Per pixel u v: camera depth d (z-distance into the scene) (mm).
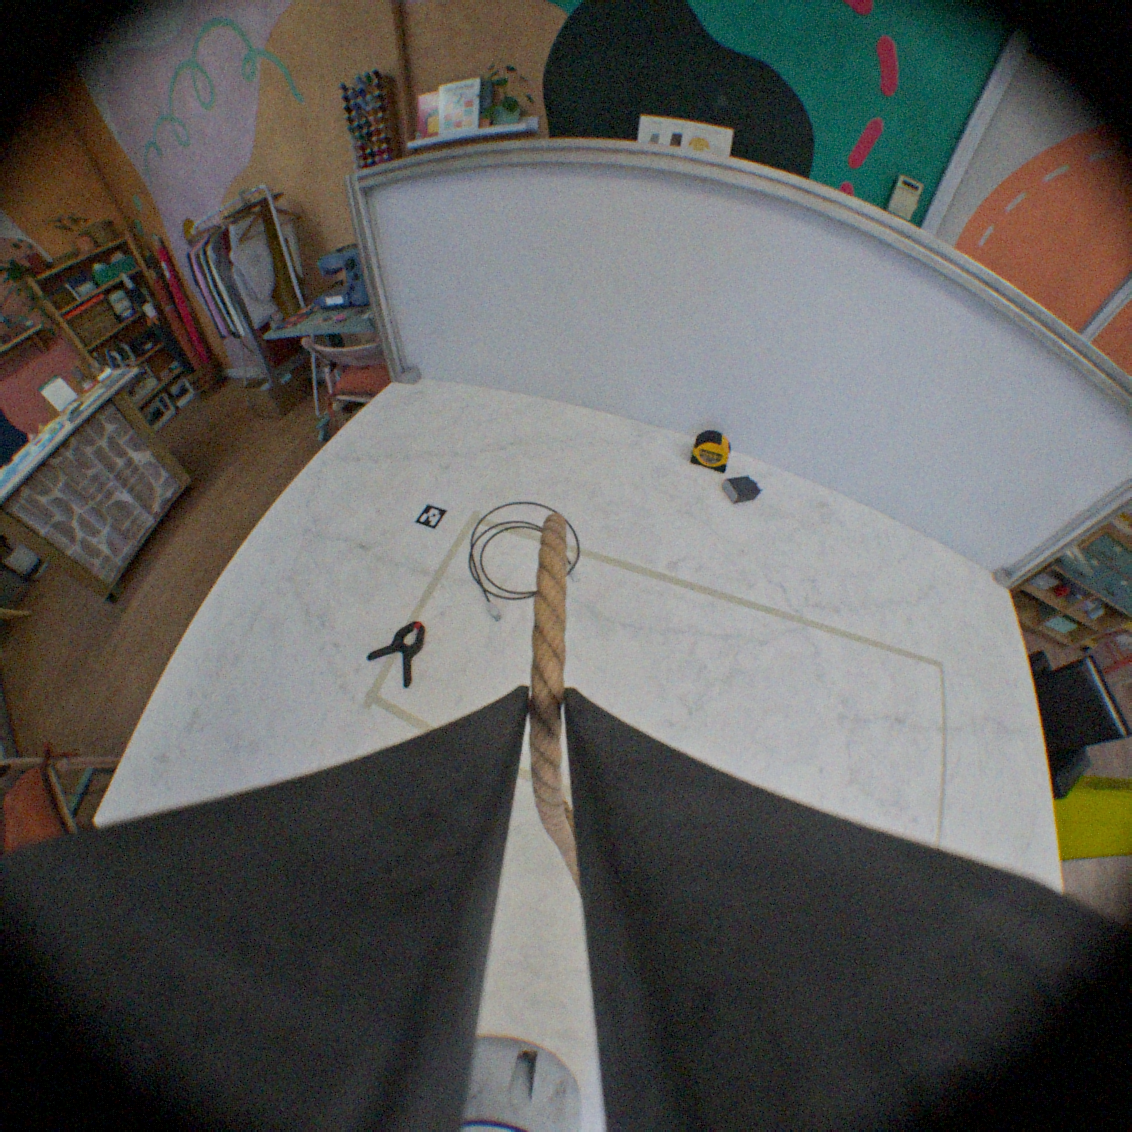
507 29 483
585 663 501
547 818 124
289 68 525
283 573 562
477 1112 102
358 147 861
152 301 1569
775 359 555
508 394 845
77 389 1329
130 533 1258
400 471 699
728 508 663
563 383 786
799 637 519
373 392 1299
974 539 569
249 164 897
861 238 312
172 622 1187
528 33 492
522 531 621
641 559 596
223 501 1625
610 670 496
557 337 695
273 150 850
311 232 1291
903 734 407
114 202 928
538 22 456
